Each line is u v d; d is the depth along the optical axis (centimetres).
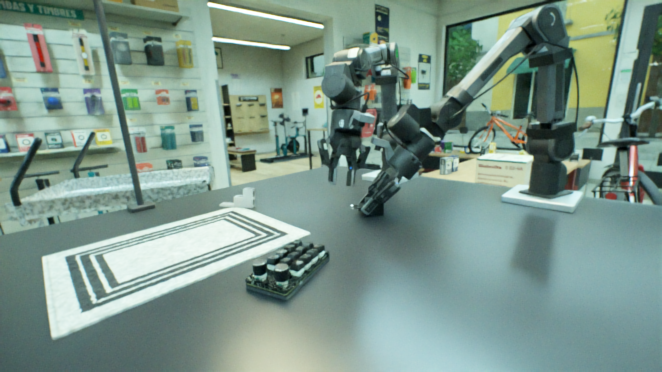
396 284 43.8
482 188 92.2
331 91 63.5
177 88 272.3
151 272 49.6
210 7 522.9
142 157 262.5
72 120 227.8
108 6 218.5
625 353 30.1
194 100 266.8
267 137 905.9
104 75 237.1
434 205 78.3
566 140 70.3
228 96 770.7
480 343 32.2
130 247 59.9
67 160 229.5
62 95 221.9
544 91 70.5
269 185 109.0
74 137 215.0
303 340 33.8
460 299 39.7
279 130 930.1
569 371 28.4
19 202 142.9
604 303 37.6
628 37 371.4
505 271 45.9
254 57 838.6
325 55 402.4
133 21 243.2
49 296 44.0
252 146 877.4
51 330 36.7
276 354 32.0
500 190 89.1
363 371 29.4
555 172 73.2
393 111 101.2
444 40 543.9
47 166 222.5
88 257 56.3
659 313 35.4
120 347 34.0
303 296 41.9
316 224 68.8
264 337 34.5
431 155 519.7
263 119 885.3
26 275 51.4
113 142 246.9
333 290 43.0
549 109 70.4
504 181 184.7
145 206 85.7
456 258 50.5
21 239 67.9
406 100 497.7
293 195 94.1
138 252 57.4
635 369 28.3
